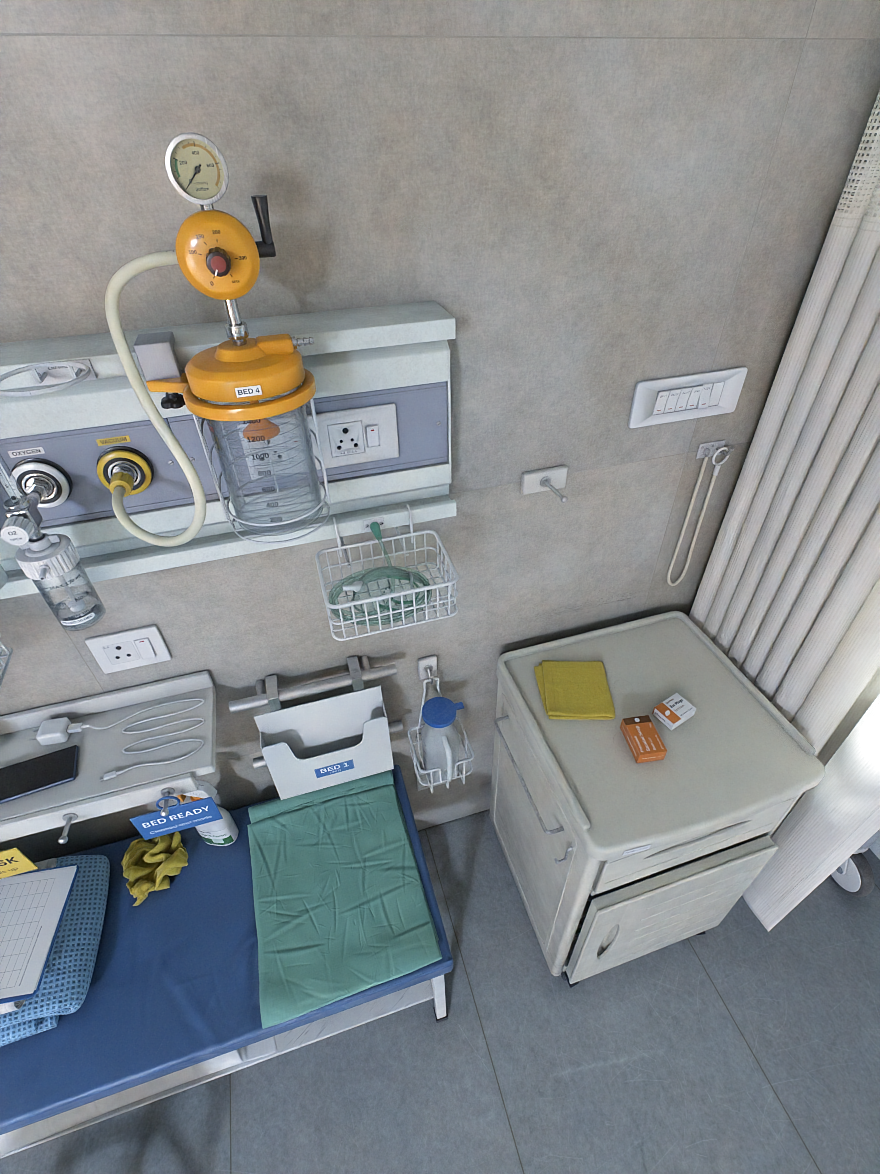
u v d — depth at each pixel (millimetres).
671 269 885
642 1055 1335
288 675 1184
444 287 803
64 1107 964
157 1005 1059
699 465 1159
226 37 589
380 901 1183
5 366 626
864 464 905
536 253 811
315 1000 1047
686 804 1005
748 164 821
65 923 1110
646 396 1007
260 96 624
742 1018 1385
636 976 1457
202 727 1049
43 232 641
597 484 1110
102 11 554
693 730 1125
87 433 728
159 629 1019
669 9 683
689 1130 1235
